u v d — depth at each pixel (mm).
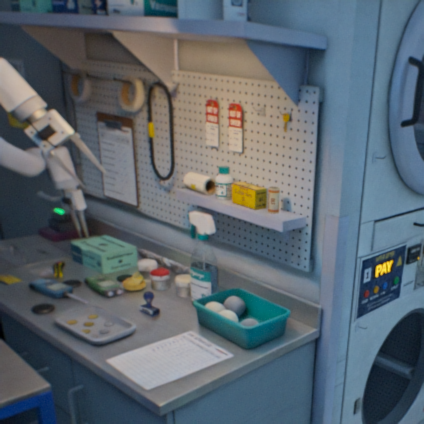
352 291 1641
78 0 1573
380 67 1400
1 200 2723
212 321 1485
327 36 1318
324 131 1403
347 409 1838
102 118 1928
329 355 1626
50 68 2108
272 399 1530
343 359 1710
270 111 1465
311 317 1585
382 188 1589
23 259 1858
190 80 1620
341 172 1406
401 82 1443
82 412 1494
